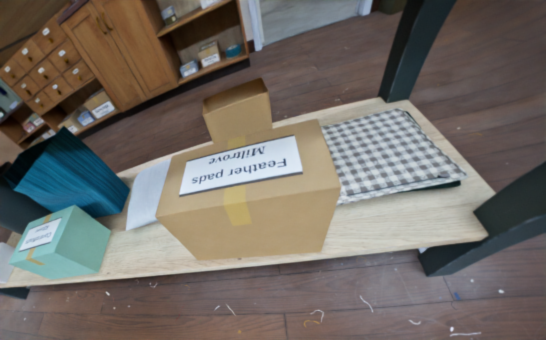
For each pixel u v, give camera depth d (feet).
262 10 7.796
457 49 2.688
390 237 1.214
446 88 2.412
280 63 4.423
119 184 2.395
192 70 5.172
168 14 4.151
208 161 1.189
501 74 2.203
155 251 1.898
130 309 2.573
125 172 2.882
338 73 3.444
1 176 2.132
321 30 4.691
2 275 2.743
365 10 4.290
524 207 0.825
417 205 1.234
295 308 1.887
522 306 1.247
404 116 1.529
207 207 1.013
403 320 1.515
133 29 4.084
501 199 0.910
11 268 2.874
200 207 1.029
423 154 1.307
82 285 3.142
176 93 5.577
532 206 0.799
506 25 2.560
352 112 1.852
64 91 5.411
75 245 1.833
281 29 5.675
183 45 5.266
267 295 2.042
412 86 1.581
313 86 3.496
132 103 5.667
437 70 2.629
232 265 1.548
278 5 7.424
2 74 4.848
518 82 2.070
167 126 4.769
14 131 7.082
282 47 4.888
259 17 4.955
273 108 3.569
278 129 1.109
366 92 2.934
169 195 1.170
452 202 1.152
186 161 1.277
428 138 1.343
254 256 1.497
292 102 3.462
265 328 1.900
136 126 5.554
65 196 2.064
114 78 5.045
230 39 5.105
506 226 0.903
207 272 2.423
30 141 7.707
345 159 1.535
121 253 2.063
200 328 2.128
